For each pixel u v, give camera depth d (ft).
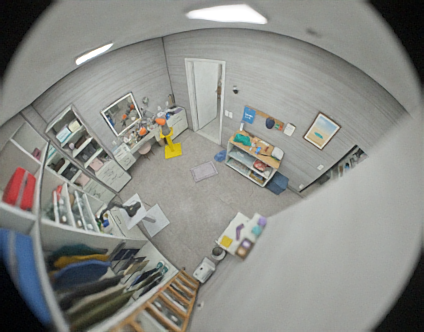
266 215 7.682
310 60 2.668
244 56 4.307
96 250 2.457
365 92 1.753
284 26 1.465
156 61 6.500
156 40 5.279
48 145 2.300
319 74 2.802
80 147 4.462
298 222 1.853
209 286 3.780
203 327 1.408
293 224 1.992
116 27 0.960
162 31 3.138
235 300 1.645
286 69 3.626
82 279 1.437
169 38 5.275
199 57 5.632
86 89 3.868
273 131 6.518
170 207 8.104
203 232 7.230
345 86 2.291
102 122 5.906
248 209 7.986
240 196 8.515
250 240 3.337
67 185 2.836
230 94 6.599
